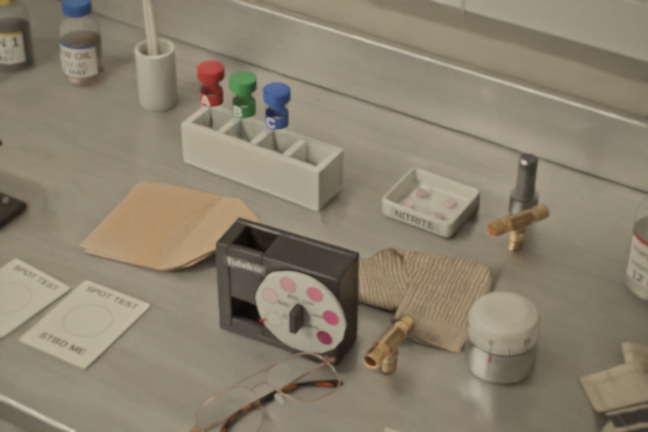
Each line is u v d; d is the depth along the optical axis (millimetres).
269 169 1425
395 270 1337
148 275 1336
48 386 1212
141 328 1274
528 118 1482
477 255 1364
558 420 1181
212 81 1424
